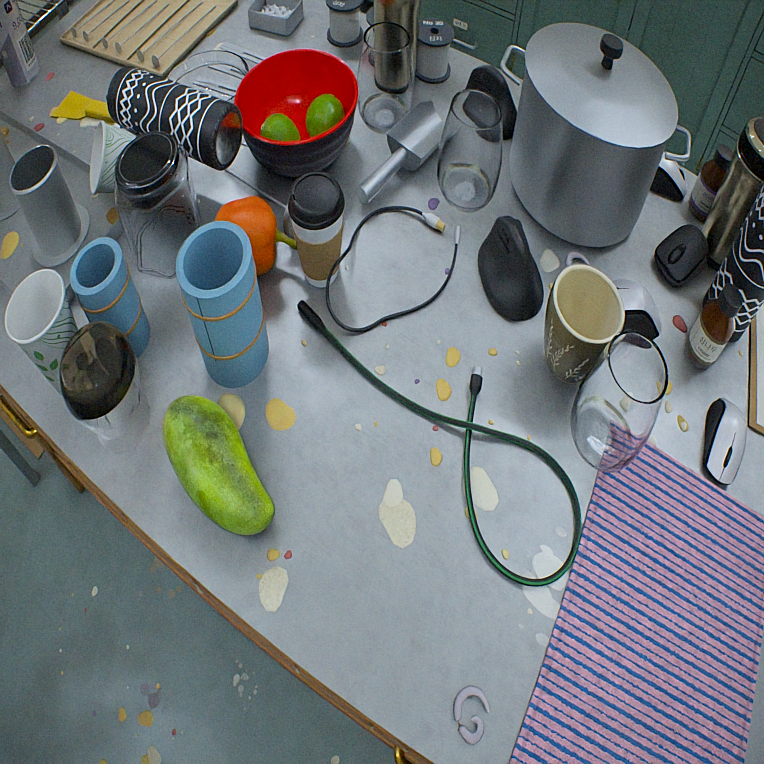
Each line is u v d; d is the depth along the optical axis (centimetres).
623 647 49.9
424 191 76.3
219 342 56.6
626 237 73.6
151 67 90.0
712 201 72.7
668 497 56.6
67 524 143.3
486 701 47.9
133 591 136.3
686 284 70.3
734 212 64.5
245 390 62.5
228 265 59.6
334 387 62.8
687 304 68.8
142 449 59.1
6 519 142.8
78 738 118.8
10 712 119.9
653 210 76.3
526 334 66.2
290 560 54.3
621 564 53.6
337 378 63.3
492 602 52.6
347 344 65.3
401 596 52.9
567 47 65.3
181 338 65.5
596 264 71.3
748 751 45.0
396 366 64.1
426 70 86.6
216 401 61.9
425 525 56.0
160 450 59.1
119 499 56.5
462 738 47.1
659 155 62.9
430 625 51.7
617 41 61.1
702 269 69.6
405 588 53.3
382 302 67.9
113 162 66.3
